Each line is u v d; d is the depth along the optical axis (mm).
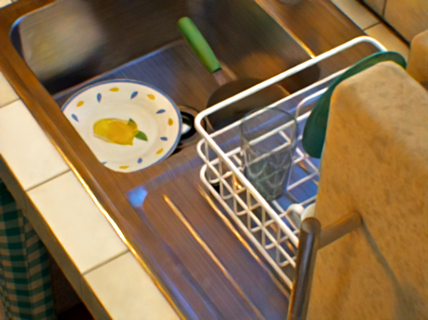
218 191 1361
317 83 1405
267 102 1675
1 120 1445
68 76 1716
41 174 1382
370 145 587
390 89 598
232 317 1246
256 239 1324
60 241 1310
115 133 1659
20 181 1373
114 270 1283
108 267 1286
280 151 1423
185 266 1294
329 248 680
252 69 1706
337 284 691
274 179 1387
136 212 1340
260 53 1667
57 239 1313
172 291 1259
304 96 1484
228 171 1394
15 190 1403
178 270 1282
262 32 1639
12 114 1453
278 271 1260
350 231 628
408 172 566
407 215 581
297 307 653
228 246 1316
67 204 1350
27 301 1903
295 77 1603
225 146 1421
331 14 1603
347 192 631
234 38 1721
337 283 690
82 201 1353
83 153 1405
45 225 1331
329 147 628
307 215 1260
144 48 1781
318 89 1494
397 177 575
